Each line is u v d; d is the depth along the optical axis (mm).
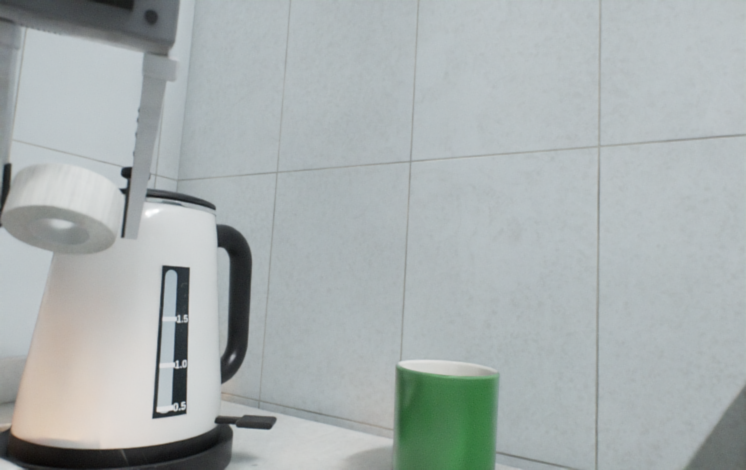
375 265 617
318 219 669
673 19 485
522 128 546
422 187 598
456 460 363
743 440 421
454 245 569
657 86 485
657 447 451
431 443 367
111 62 726
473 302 550
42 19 253
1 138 257
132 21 257
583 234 503
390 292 602
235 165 758
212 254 448
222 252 750
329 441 524
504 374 525
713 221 450
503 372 526
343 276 638
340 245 646
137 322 385
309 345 652
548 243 518
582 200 507
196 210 432
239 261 545
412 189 604
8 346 614
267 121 736
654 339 462
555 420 495
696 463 435
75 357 374
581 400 486
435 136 597
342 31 686
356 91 662
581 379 488
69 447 362
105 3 250
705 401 437
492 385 379
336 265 646
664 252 466
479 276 550
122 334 380
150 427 378
